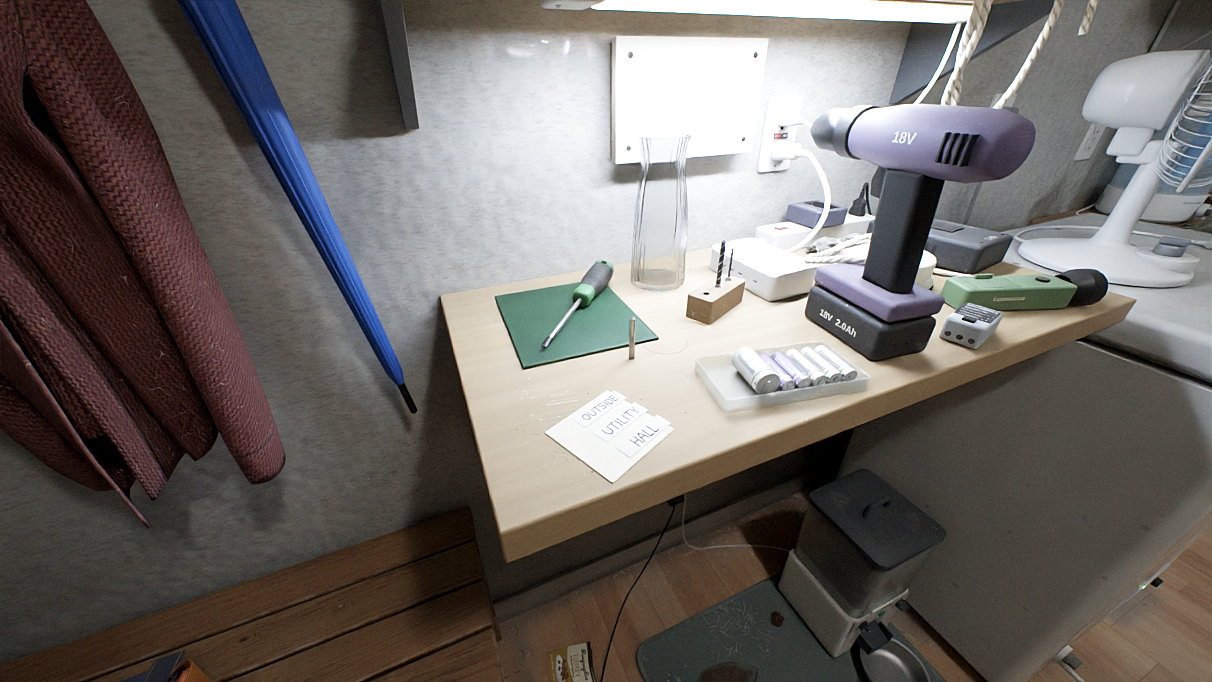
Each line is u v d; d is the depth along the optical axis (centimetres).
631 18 55.4
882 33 71.3
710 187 72.1
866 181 85.7
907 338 44.5
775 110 69.5
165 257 37.8
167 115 43.0
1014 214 112.6
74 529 57.7
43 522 55.9
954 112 35.9
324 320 57.9
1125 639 99.5
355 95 48.1
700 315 53.5
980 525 84.3
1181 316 58.7
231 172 47.0
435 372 68.0
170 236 38.6
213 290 46.9
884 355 44.9
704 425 37.7
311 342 58.5
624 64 54.7
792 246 75.1
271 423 52.1
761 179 75.4
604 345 48.9
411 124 49.7
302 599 67.3
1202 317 58.4
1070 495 70.4
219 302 47.2
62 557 58.8
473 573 70.3
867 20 69.0
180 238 44.3
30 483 53.2
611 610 107.1
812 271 58.3
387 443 70.6
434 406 70.8
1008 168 34.2
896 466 98.3
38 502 54.6
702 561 117.6
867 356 45.7
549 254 66.2
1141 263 68.4
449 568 71.1
